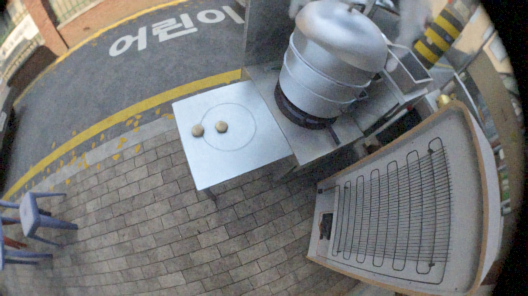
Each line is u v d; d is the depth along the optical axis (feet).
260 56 2.796
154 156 3.987
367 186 2.268
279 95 2.662
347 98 1.796
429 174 1.128
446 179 0.846
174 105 2.526
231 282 3.160
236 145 2.365
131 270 2.999
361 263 1.781
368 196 2.186
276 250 3.463
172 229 3.462
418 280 0.810
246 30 2.189
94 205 3.404
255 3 1.751
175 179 3.843
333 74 1.536
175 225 3.499
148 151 4.018
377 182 1.980
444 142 0.945
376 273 1.420
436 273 0.635
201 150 2.309
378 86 1.939
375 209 1.949
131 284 2.865
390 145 1.748
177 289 2.989
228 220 3.630
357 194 2.487
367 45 1.118
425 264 0.824
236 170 2.250
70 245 2.876
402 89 1.614
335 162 4.253
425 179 1.176
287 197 3.879
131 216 3.452
